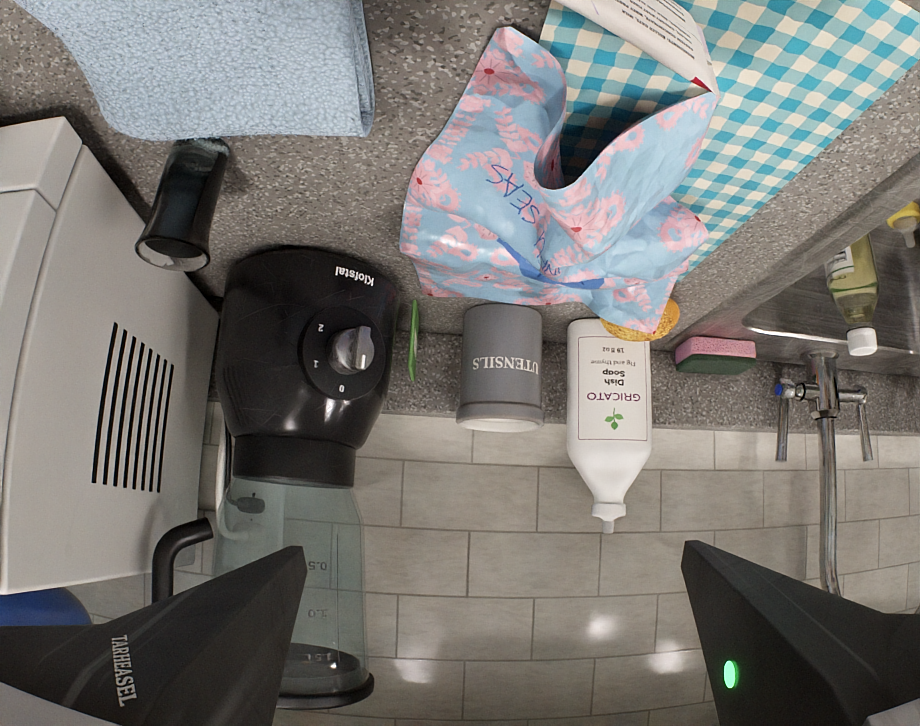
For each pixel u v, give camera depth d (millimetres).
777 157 295
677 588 649
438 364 647
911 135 245
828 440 617
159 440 428
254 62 216
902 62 194
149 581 577
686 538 665
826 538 592
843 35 191
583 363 575
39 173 227
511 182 328
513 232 342
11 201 221
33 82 220
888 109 231
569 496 660
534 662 612
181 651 59
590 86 259
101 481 328
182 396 477
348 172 345
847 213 337
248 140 305
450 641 607
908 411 717
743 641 72
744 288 485
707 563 89
